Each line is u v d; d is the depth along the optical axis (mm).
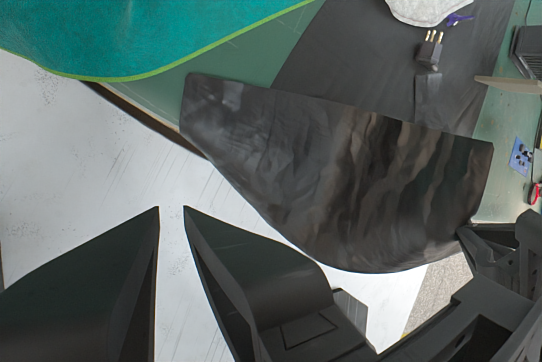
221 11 171
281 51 223
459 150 227
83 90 93
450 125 457
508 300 59
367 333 320
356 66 301
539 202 910
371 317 337
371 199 230
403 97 366
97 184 90
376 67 327
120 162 113
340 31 282
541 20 892
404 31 370
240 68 188
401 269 212
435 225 194
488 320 50
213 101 161
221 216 191
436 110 403
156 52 122
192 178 174
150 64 118
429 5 385
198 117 148
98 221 82
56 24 58
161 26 125
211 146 157
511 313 53
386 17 342
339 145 264
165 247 129
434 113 400
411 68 381
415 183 220
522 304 58
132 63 106
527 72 744
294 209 222
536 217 116
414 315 1228
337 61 278
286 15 228
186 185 166
